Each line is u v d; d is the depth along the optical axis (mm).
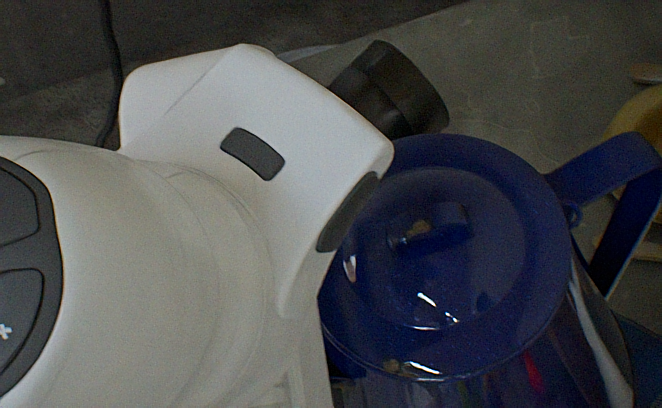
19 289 403
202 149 542
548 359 680
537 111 1318
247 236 515
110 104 2492
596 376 740
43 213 412
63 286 406
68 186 422
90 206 422
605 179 698
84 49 2650
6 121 2666
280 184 534
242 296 504
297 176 534
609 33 1357
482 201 670
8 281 403
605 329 748
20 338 400
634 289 1196
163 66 625
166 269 444
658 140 1263
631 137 709
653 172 736
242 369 514
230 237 508
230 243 506
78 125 2632
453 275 656
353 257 674
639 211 764
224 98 548
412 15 2652
